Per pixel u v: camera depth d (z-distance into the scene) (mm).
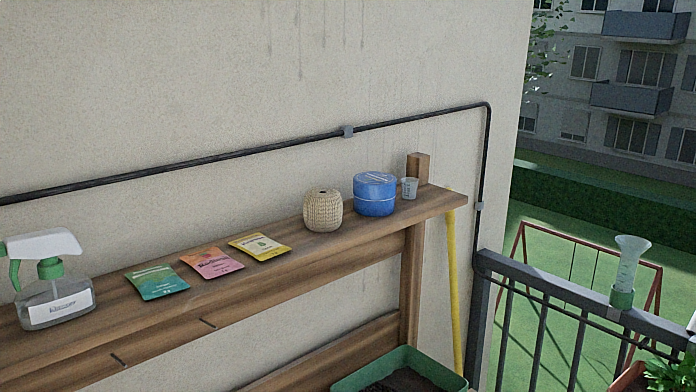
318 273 1214
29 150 801
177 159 957
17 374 695
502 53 1518
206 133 981
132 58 861
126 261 945
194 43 922
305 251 988
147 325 798
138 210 935
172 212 978
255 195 1088
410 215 1152
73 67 810
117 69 851
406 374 1366
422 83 1330
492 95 1540
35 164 811
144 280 863
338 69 1144
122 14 835
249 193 1077
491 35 1462
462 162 1531
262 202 1104
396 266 1457
